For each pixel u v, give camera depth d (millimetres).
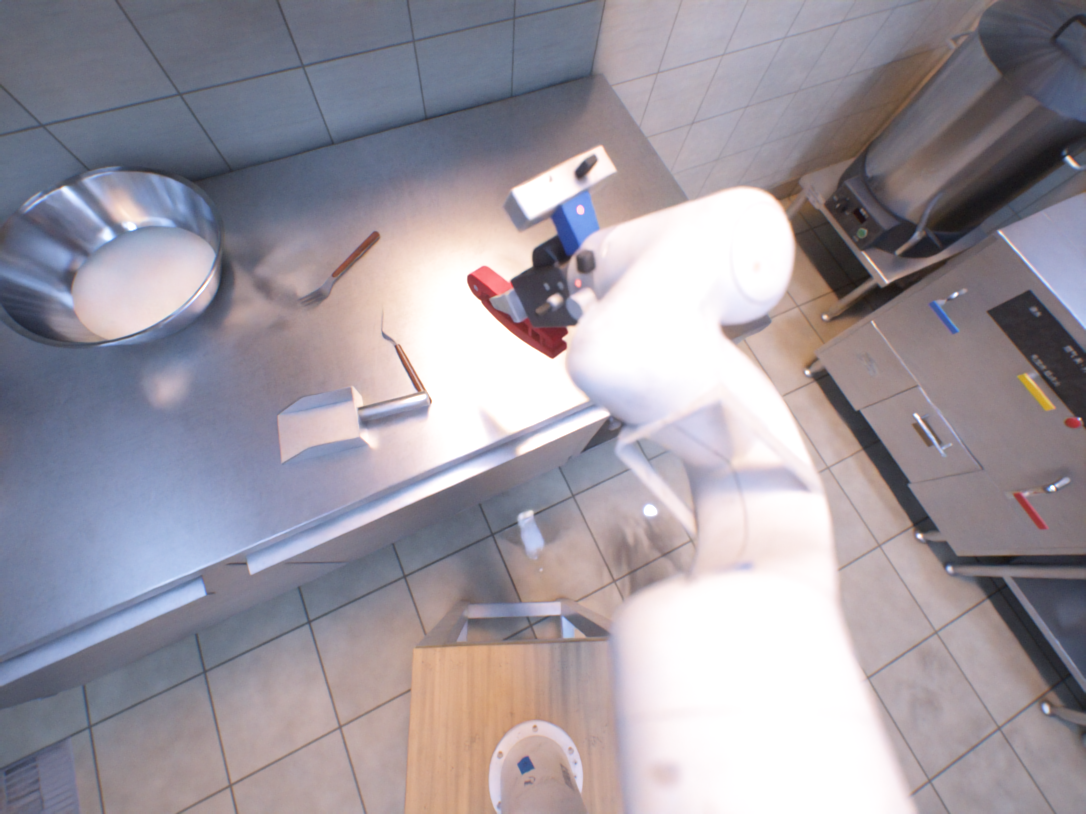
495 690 654
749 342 1845
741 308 256
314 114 882
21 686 887
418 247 874
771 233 254
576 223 353
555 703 655
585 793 623
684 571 1535
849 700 135
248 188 888
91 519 677
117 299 757
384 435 751
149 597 680
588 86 1051
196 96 773
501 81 991
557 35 954
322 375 776
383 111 936
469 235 892
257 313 804
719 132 1483
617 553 1537
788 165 1877
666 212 285
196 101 779
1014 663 1521
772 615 145
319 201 891
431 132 970
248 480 712
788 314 1903
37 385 734
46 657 670
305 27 753
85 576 652
